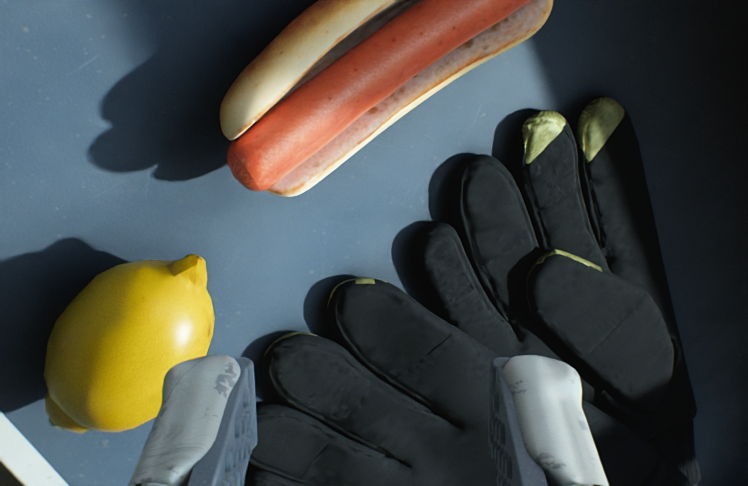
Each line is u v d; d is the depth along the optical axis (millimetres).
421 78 403
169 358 381
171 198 411
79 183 394
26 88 372
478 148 461
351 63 385
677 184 518
